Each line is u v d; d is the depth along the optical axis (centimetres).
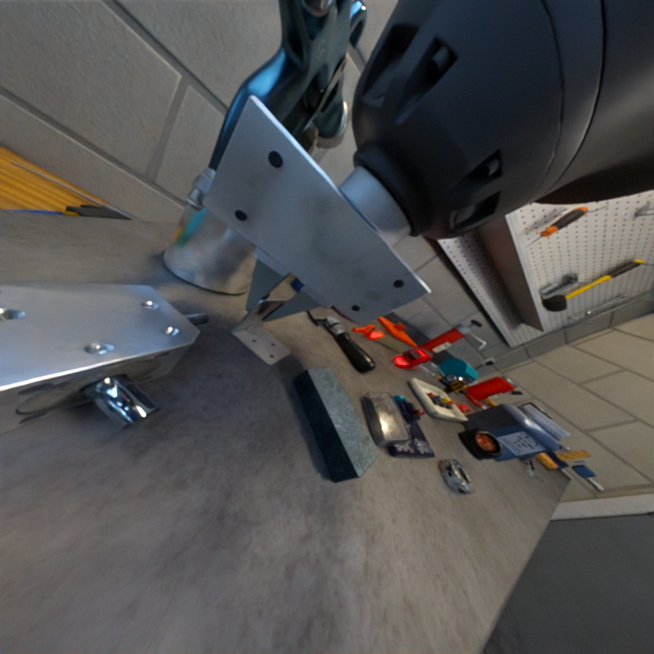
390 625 8.1
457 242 49.8
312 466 11.5
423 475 17.6
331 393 15.3
